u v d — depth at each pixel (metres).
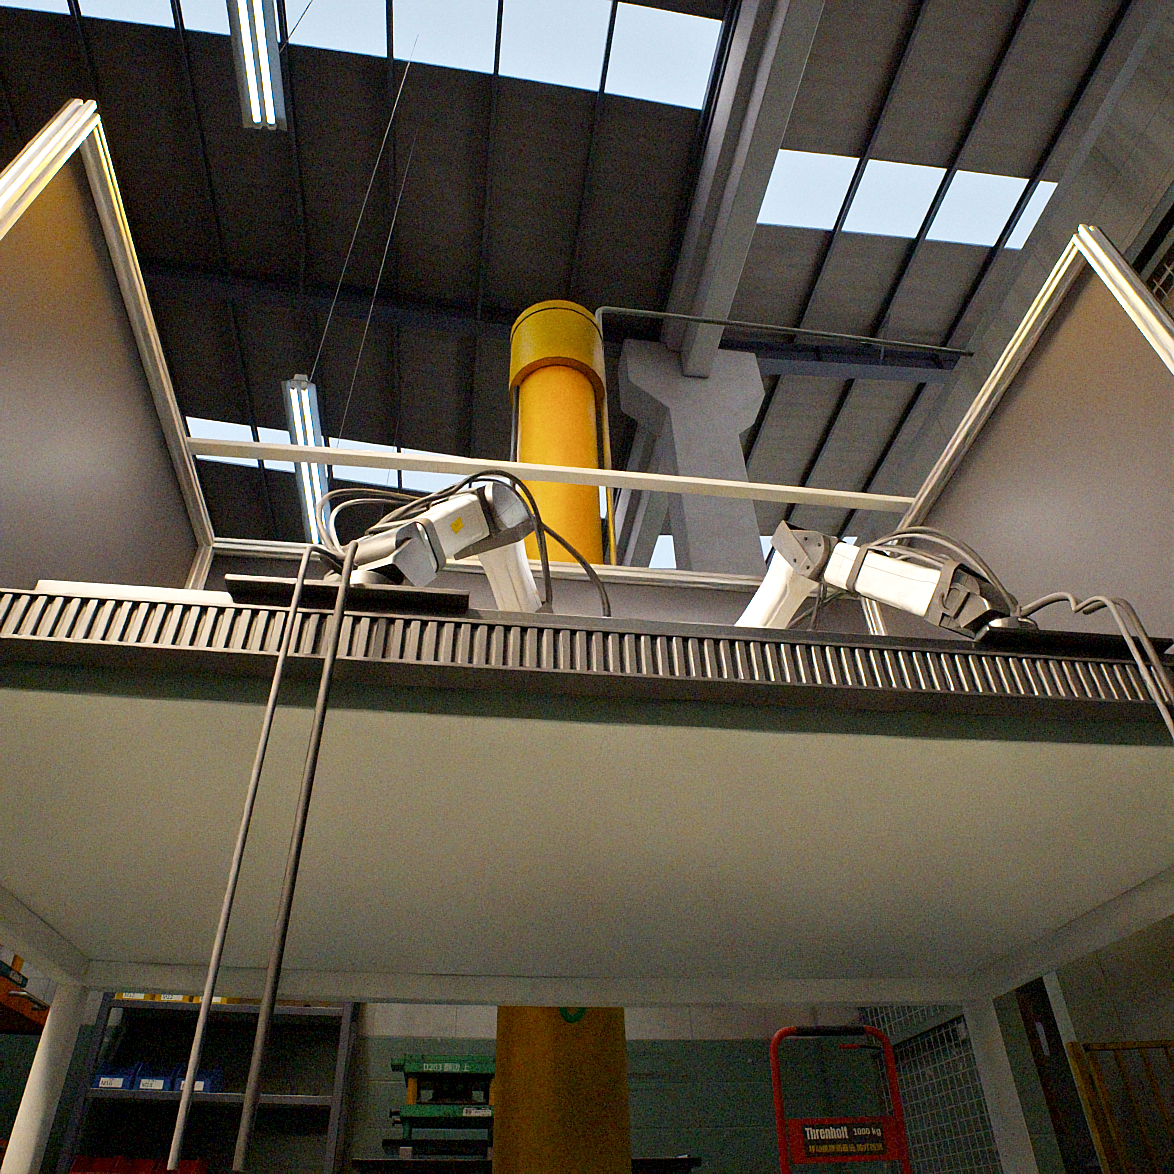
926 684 0.662
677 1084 4.083
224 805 0.851
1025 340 1.484
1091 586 1.315
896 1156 2.801
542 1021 1.667
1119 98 2.824
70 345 1.227
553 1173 1.498
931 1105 3.231
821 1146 2.795
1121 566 1.252
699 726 0.658
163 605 0.615
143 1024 3.896
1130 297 1.229
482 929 1.185
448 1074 3.370
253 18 2.930
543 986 1.388
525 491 1.072
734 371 9.729
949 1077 3.133
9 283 1.051
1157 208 2.294
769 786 0.832
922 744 0.685
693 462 8.642
